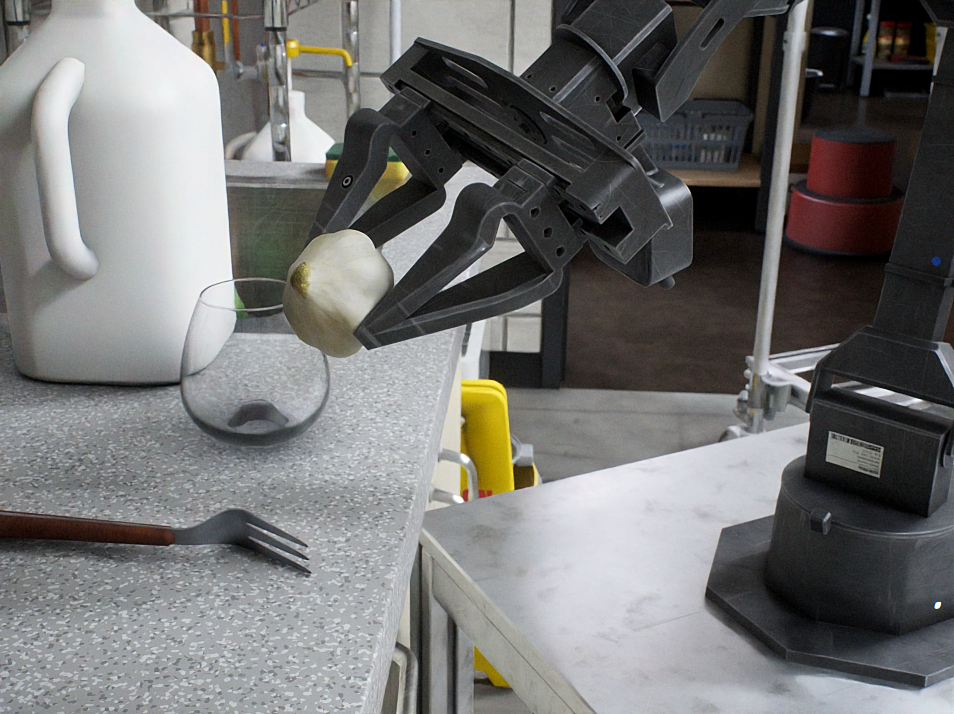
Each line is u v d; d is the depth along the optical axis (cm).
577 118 44.6
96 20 79.7
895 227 435.8
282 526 67.5
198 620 58.9
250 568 63.4
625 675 76.3
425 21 287.7
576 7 50.9
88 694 53.5
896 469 79.4
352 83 207.6
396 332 46.3
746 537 90.8
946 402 77.2
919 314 78.6
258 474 73.3
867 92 762.1
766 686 75.5
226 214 90.8
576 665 77.2
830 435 81.9
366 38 290.1
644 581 86.6
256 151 191.2
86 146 78.4
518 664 81.9
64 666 55.3
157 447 76.6
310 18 289.3
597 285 401.9
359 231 51.1
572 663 77.4
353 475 73.4
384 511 69.3
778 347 350.7
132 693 53.6
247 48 272.1
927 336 78.3
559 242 46.1
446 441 142.4
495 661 85.2
